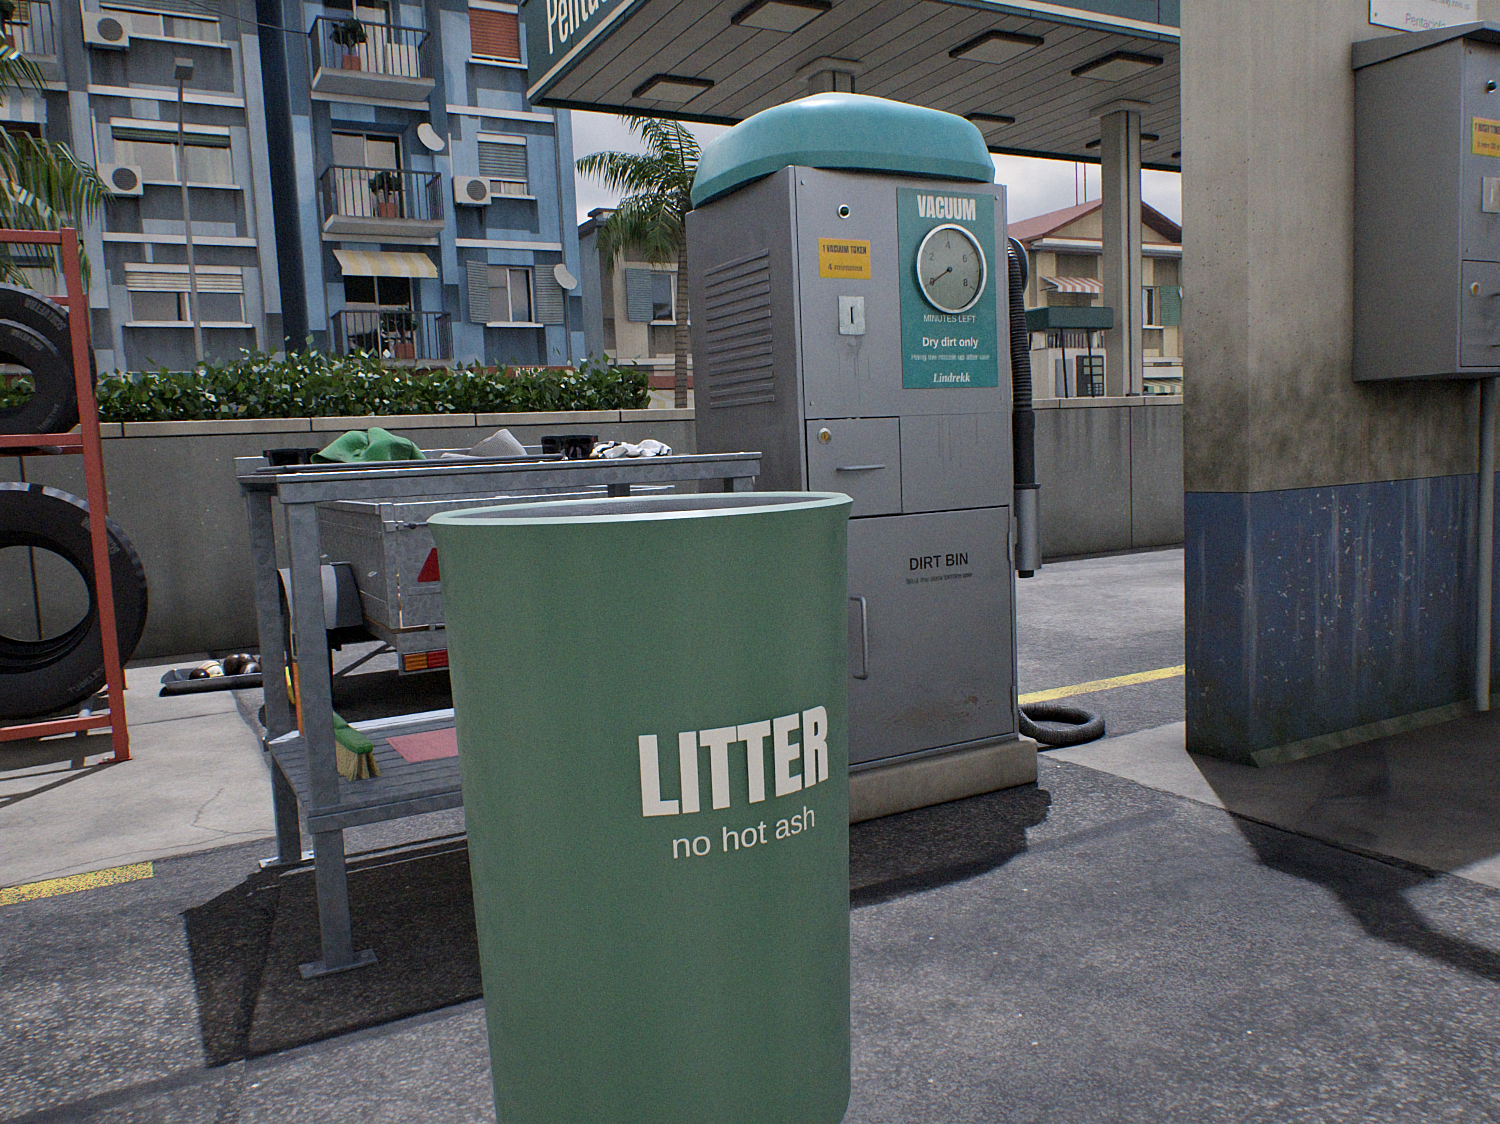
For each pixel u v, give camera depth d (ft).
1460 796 7.658
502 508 3.484
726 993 2.803
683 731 2.697
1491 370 8.347
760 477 7.862
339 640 12.274
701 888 2.754
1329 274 8.628
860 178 7.454
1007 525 8.236
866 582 7.687
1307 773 8.318
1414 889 6.193
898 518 7.777
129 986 5.715
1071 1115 4.279
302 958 5.968
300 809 8.561
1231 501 8.501
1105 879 6.530
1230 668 8.638
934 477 7.898
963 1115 4.288
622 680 2.670
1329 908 6.000
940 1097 4.436
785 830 2.847
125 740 10.302
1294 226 8.405
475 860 3.008
